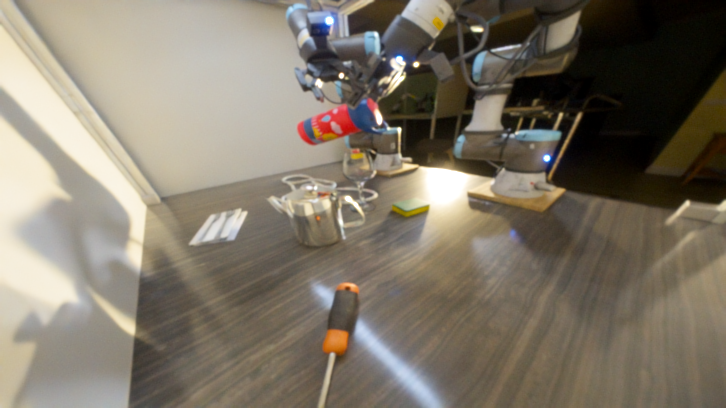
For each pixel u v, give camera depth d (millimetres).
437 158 3766
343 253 424
